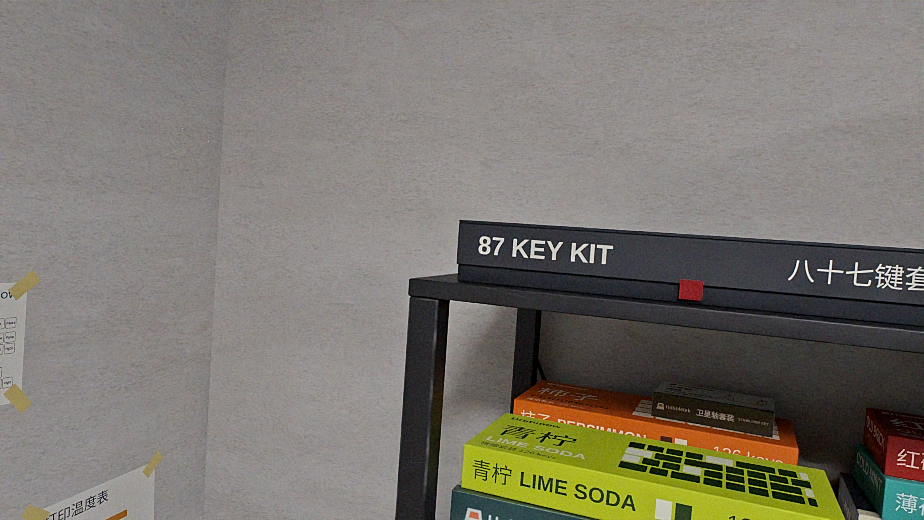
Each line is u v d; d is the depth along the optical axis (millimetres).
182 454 1150
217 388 1193
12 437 863
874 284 477
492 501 593
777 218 848
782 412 849
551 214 958
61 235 904
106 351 987
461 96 1007
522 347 929
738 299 513
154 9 1019
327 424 1107
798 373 842
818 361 833
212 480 1200
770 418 713
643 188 909
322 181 1103
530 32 965
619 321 924
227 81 1173
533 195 968
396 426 1058
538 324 934
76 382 944
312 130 1108
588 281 554
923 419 735
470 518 601
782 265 498
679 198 892
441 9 1017
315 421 1115
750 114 858
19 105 837
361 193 1075
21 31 831
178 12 1064
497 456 599
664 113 897
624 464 586
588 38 934
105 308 980
